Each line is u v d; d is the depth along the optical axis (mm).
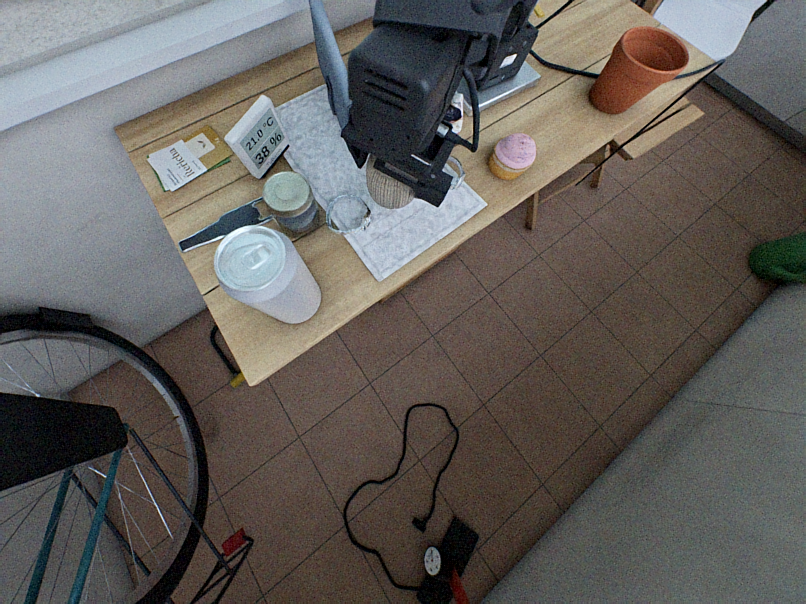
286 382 1024
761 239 1275
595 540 791
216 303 362
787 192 1363
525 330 1111
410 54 162
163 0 379
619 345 1104
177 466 932
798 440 693
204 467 815
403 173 303
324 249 390
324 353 1060
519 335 1104
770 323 1059
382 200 376
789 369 861
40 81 341
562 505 931
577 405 1030
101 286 696
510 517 916
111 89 408
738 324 1146
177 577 569
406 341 1083
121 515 886
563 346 1096
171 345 1052
